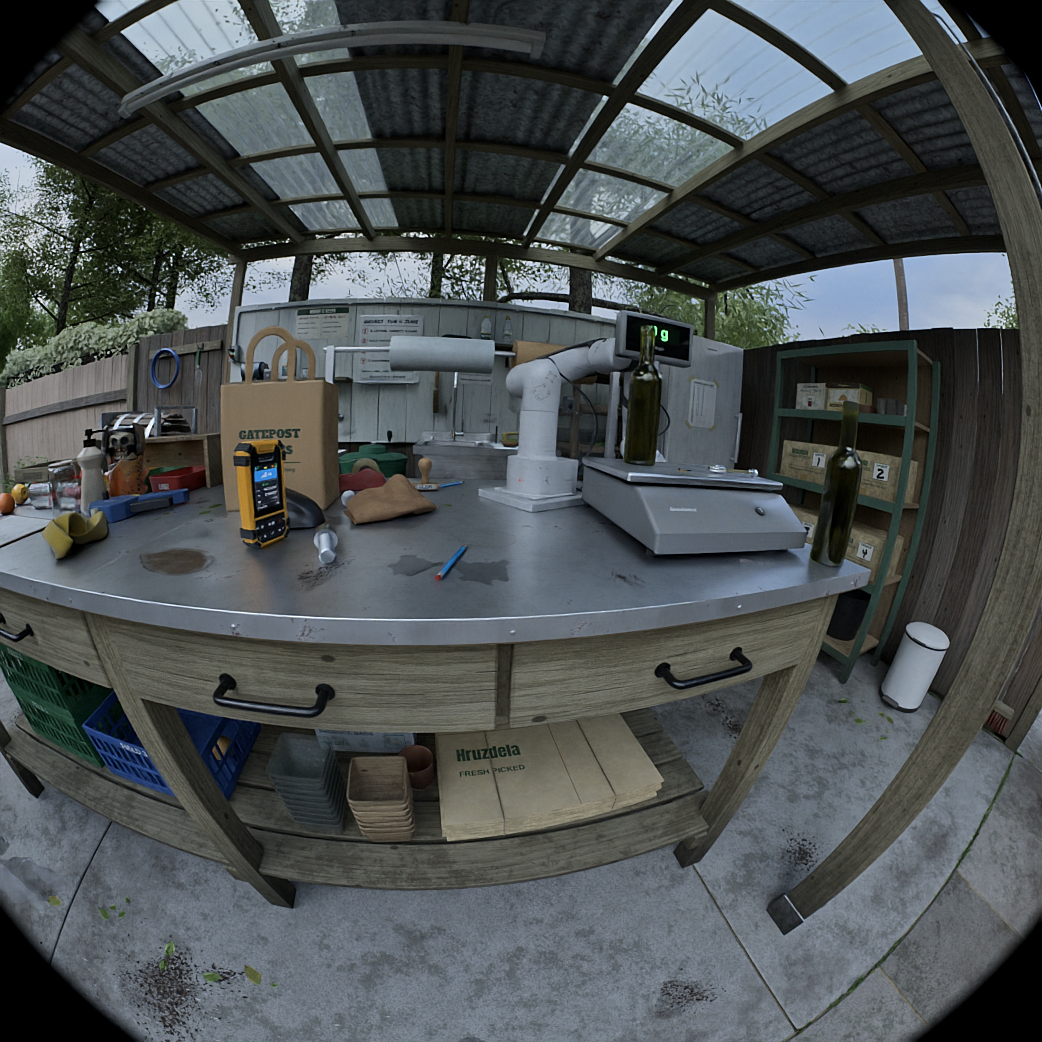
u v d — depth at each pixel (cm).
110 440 47.7
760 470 249.3
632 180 140.3
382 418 245.9
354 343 229.5
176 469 74.9
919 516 120.1
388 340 233.3
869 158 65.2
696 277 264.8
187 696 29.2
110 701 49.9
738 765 57.0
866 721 102.3
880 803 33.5
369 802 50.2
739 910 47.9
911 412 101.6
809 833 64.2
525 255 239.3
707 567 45.1
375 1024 21.5
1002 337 65.9
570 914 54.6
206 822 34.1
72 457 189.4
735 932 42.2
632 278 258.4
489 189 167.8
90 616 24.7
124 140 43.7
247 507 38.5
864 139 56.7
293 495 50.9
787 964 28.2
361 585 34.9
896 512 111.9
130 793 39.8
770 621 43.1
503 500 75.0
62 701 38.6
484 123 107.7
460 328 242.4
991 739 59.0
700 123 85.8
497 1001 31.9
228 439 53.4
